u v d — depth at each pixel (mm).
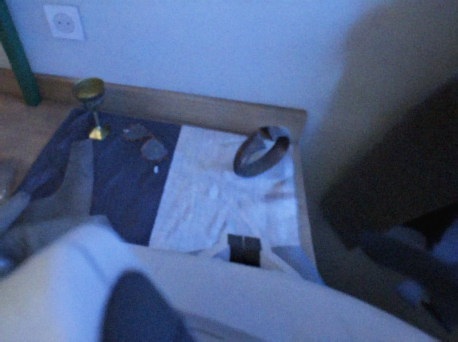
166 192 586
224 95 677
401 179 538
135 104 741
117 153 669
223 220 536
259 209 548
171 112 721
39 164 659
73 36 690
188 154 654
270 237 509
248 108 647
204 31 597
